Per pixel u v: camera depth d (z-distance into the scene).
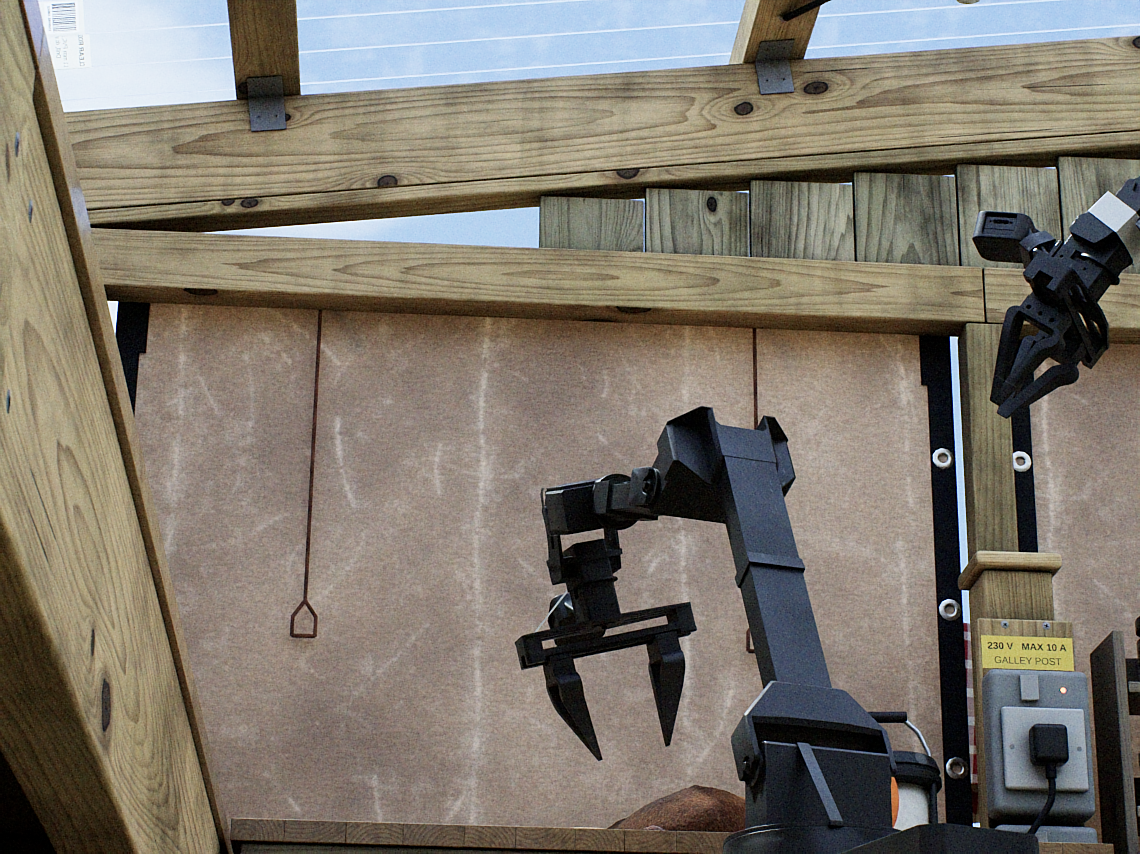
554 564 2.134
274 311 2.842
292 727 2.669
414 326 2.847
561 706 2.111
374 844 1.998
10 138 0.801
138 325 2.822
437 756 2.668
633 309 2.823
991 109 2.944
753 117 2.917
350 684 2.690
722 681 2.721
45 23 2.784
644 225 2.884
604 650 2.129
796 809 1.582
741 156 2.897
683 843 2.015
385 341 2.838
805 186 2.902
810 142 2.911
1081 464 2.844
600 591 2.118
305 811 2.637
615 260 2.837
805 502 2.805
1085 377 2.884
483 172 2.866
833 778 1.599
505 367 2.837
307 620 2.712
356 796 2.646
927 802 2.512
